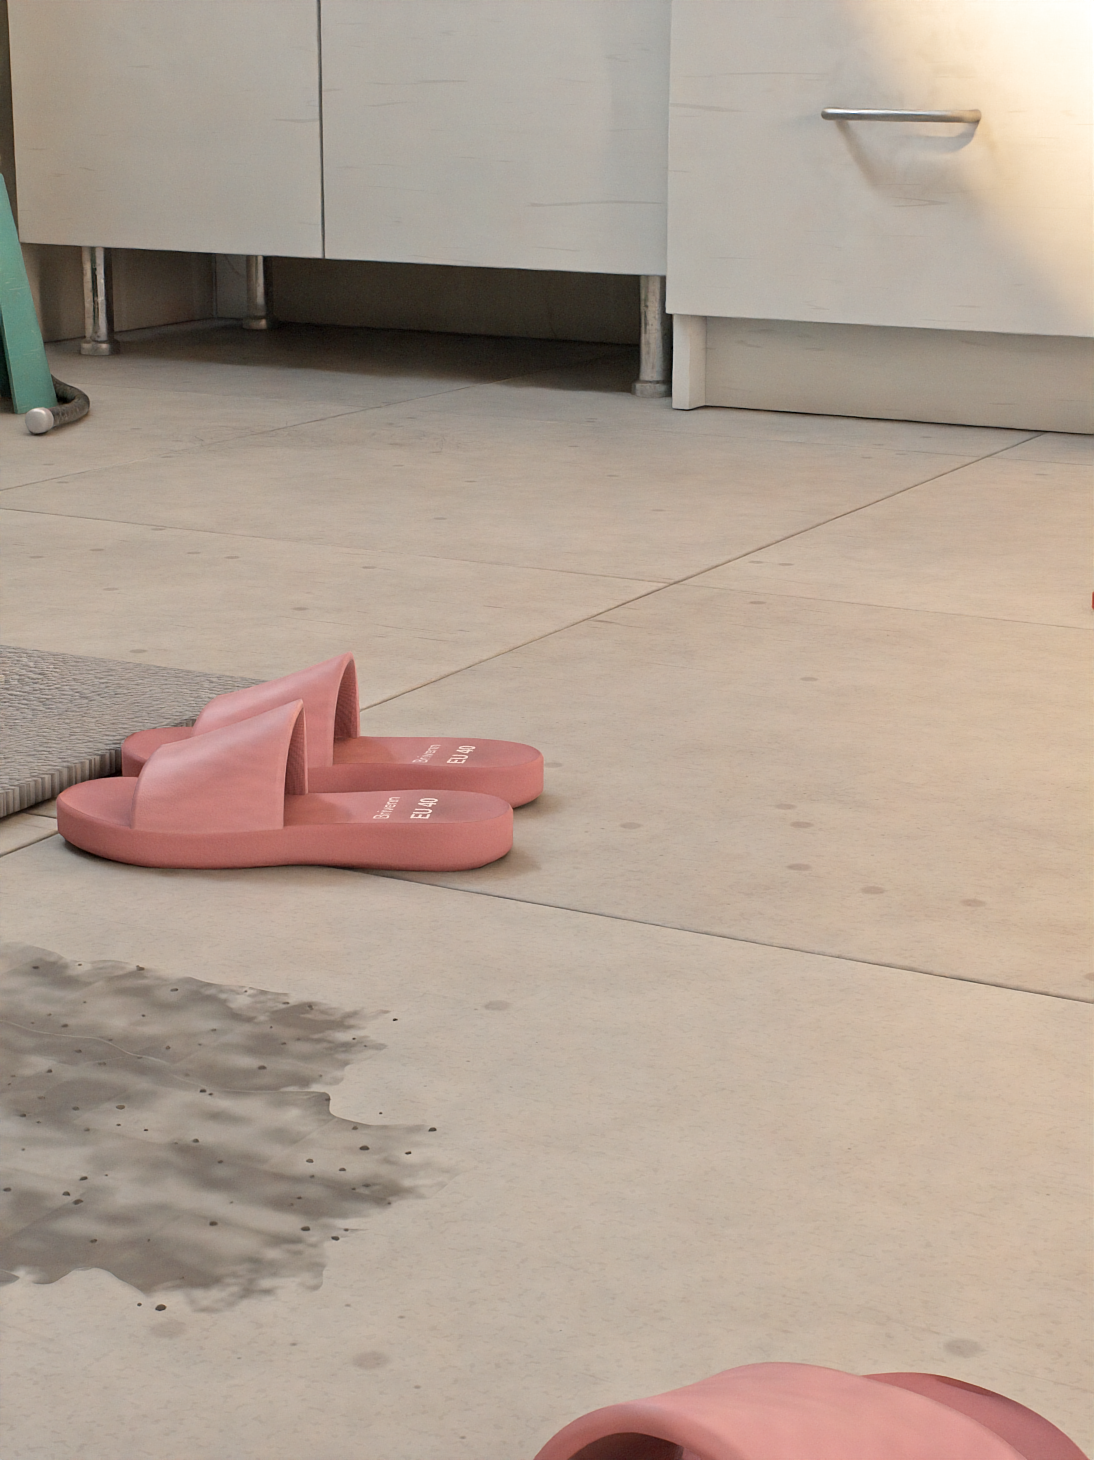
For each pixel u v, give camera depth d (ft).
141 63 8.763
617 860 3.613
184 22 8.645
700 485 6.672
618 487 6.635
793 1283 2.384
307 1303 2.342
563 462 7.023
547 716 4.380
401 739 3.986
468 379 8.737
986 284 7.404
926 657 4.813
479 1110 2.764
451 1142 2.684
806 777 4.025
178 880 3.514
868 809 3.859
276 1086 2.816
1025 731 4.300
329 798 3.685
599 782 3.992
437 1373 2.220
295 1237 2.461
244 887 3.486
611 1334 2.288
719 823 3.786
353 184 8.475
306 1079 2.835
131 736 3.986
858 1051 2.931
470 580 5.482
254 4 8.501
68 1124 2.716
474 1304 2.341
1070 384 7.541
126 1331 2.290
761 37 7.559
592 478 6.770
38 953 3.232
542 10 8.015
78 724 4.152
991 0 7.217
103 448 7.220
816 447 7.306
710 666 4.735
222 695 3.939
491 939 3.289
